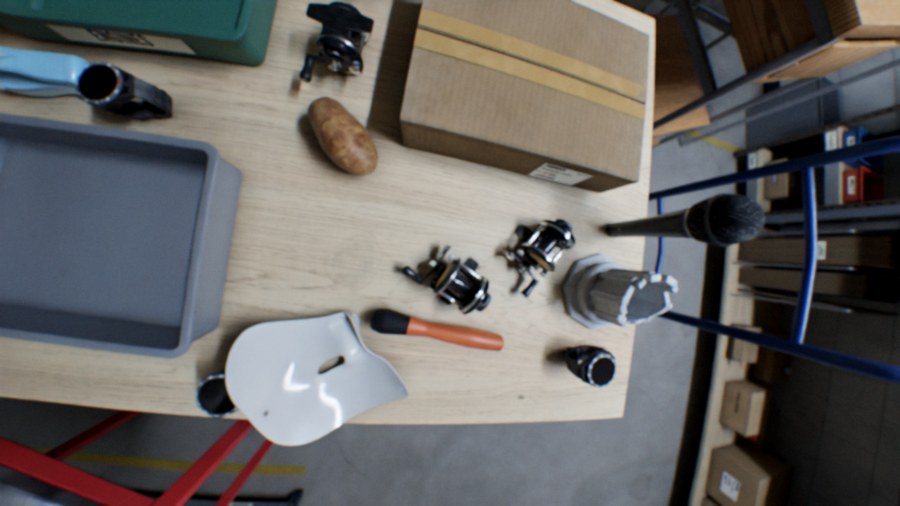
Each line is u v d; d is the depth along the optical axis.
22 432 0.836
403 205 0.298
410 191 0.300
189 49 0.235
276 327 0.238
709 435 1.296
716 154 1.512
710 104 1.509
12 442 0.237
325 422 0.257
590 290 0.307
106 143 0.214
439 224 0.306
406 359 0.298
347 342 0.270
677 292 1.438
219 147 0.260
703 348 1.482
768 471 1.116
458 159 0.311
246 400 0.215
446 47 0.240
